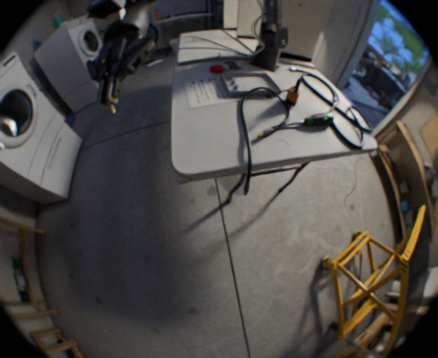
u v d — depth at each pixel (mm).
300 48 387
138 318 545
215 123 288
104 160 999
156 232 786
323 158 283
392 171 733
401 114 518
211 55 422
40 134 513
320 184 880
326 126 292
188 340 497
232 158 254
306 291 605
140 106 1241
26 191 503
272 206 835
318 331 438
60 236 724
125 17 86
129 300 597
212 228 795
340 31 580
